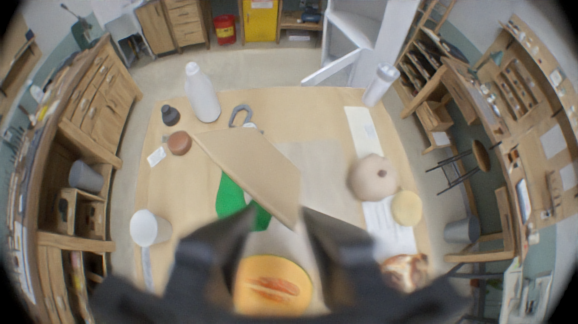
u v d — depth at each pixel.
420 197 1.414
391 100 1.932
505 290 0.354
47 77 0.482
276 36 2.088
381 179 0.368
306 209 0.122
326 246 0.077
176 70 1.820
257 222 0.384
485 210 1.107
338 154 0.496
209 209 0.395
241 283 0.272
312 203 0.429
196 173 0.430
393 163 0.504
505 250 0.520
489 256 0.657
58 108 0.471
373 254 0.063
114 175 1.187
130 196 1.141
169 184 0.407
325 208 0.426
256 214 0.402
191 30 1.692
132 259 0.919
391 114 1.823
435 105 1.603
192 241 0.061
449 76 1.069
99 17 0.942
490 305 0.589
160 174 0.414
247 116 0.506
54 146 0.650
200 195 0.407
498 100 0.905
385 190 0.357
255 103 0.547
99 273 0.668
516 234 0.463
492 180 1.055
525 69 0.499
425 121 1.560
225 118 0.512
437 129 1.527
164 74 1.781
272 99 0.560
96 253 0.738
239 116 0.519
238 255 0.094
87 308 0.336
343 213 0.424
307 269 0.358
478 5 0.722
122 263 0.876
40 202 0.426
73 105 0.627
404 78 1.975
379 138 0.539
